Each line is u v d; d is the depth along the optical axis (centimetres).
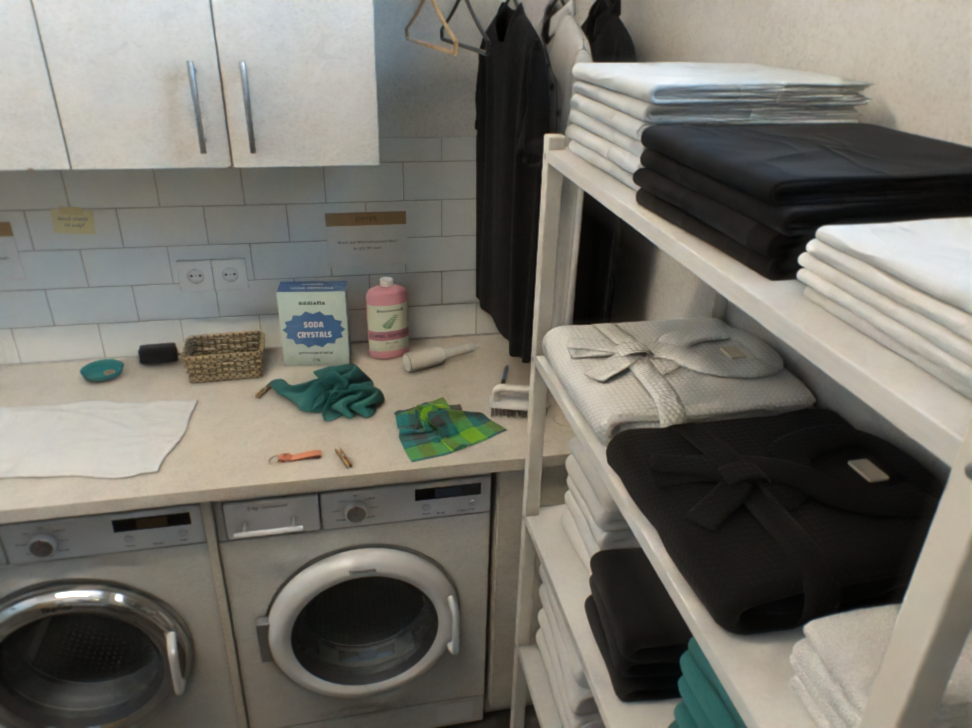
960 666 62.6
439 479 164.4
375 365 197.6
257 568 165.2
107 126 144.3
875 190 65.0
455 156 192.4
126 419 170.3
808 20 110.6
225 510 156.3
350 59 147.6
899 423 47.3
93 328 193.6
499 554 173.9
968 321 45.6
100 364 191.7
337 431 168.1
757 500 83.8
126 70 140.8
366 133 154.4
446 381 190.5
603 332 123.3
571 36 141.9
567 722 143.0
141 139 146.5
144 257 188.1
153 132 146.4
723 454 90.4
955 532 43.5
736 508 82.2
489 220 179.9
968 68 84.3
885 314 52.4
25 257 182.6
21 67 137.3
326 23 143.9
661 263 164.7
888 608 68.0
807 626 66.9
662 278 164.7
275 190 187.2
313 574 164.9
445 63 182.6
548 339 127.1
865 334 55.3
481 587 181.5
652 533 89.9
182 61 141.9
